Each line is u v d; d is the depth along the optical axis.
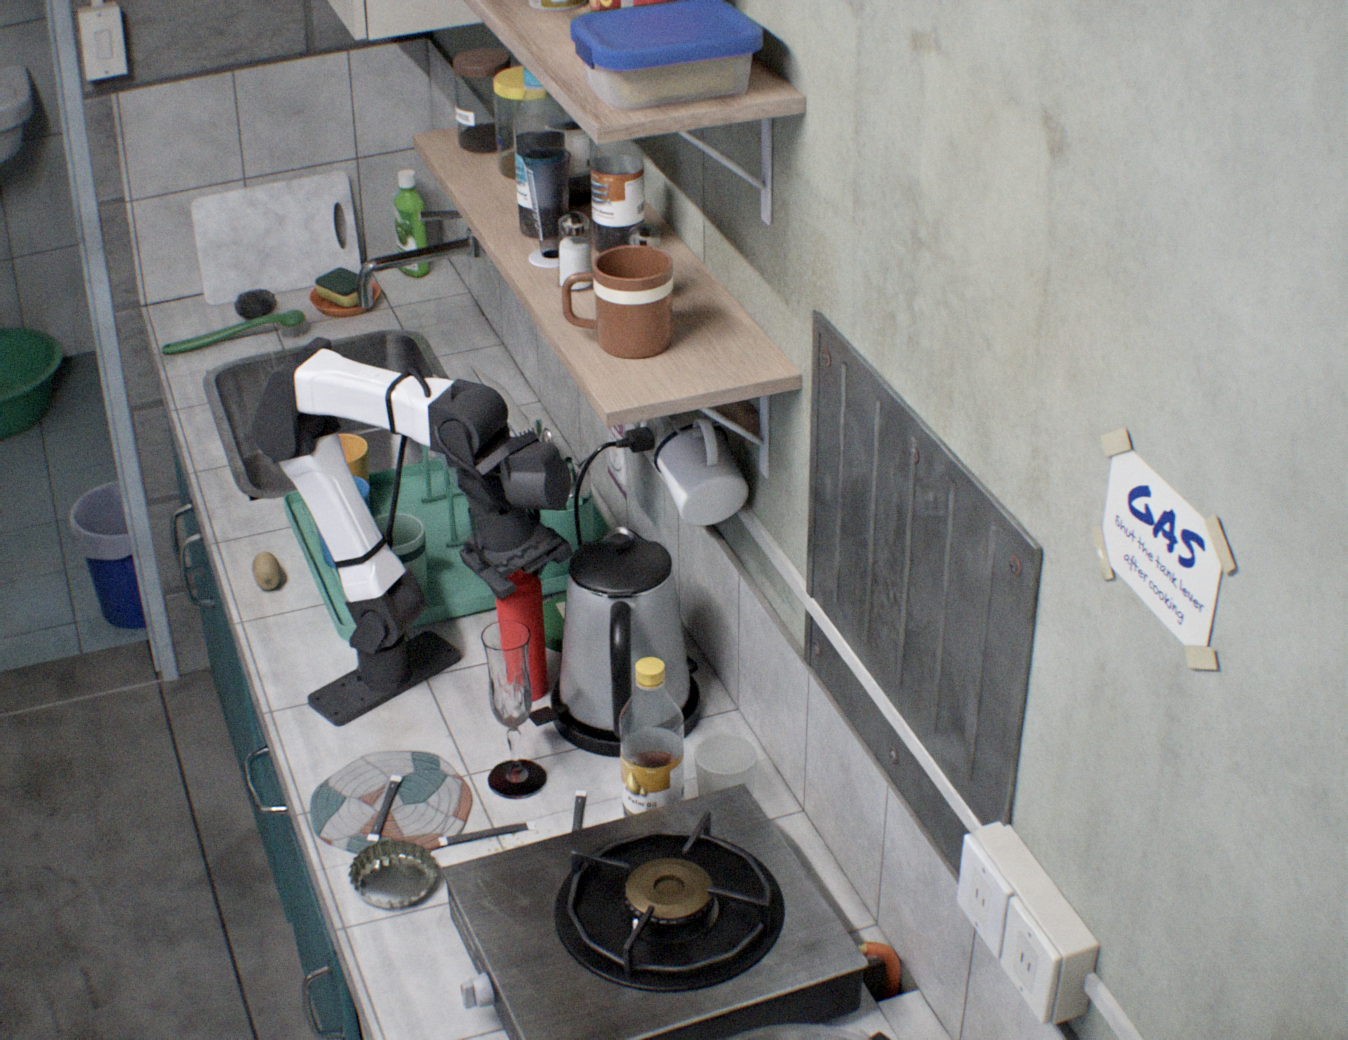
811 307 1.949
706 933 1.965
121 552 3.786
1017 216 1.504
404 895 2.141
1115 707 1.513
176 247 3.322
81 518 3.876
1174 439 1.352
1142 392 1.381
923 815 1.921
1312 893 1.281
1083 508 1.502
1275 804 1.310
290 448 2.267
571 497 2.545
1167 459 1.367
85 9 3.036
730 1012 1.886
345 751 2.353
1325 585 1.206
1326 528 1.193
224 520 2.781
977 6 1.485
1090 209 1.395
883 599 1.911
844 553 1.985
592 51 1.791
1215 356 1.279
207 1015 3.044
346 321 3.280
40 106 4.543
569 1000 1.892
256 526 2.766
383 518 2.587
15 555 4.157
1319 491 1.193
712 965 1.925
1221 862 1.395
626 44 1.795
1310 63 1.102
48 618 3.960
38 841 3.389
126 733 3.646
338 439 2.322
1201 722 1.390
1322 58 1.089
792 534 2.134
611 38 1.811
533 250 2.263
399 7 2.506
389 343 3.238
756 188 2.021
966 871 1.745
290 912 3.123
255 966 3.138
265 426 2.267
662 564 2.278
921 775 1.906
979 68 1.506
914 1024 1.966
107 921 3.221
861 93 1.726
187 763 3.572
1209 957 1.435
